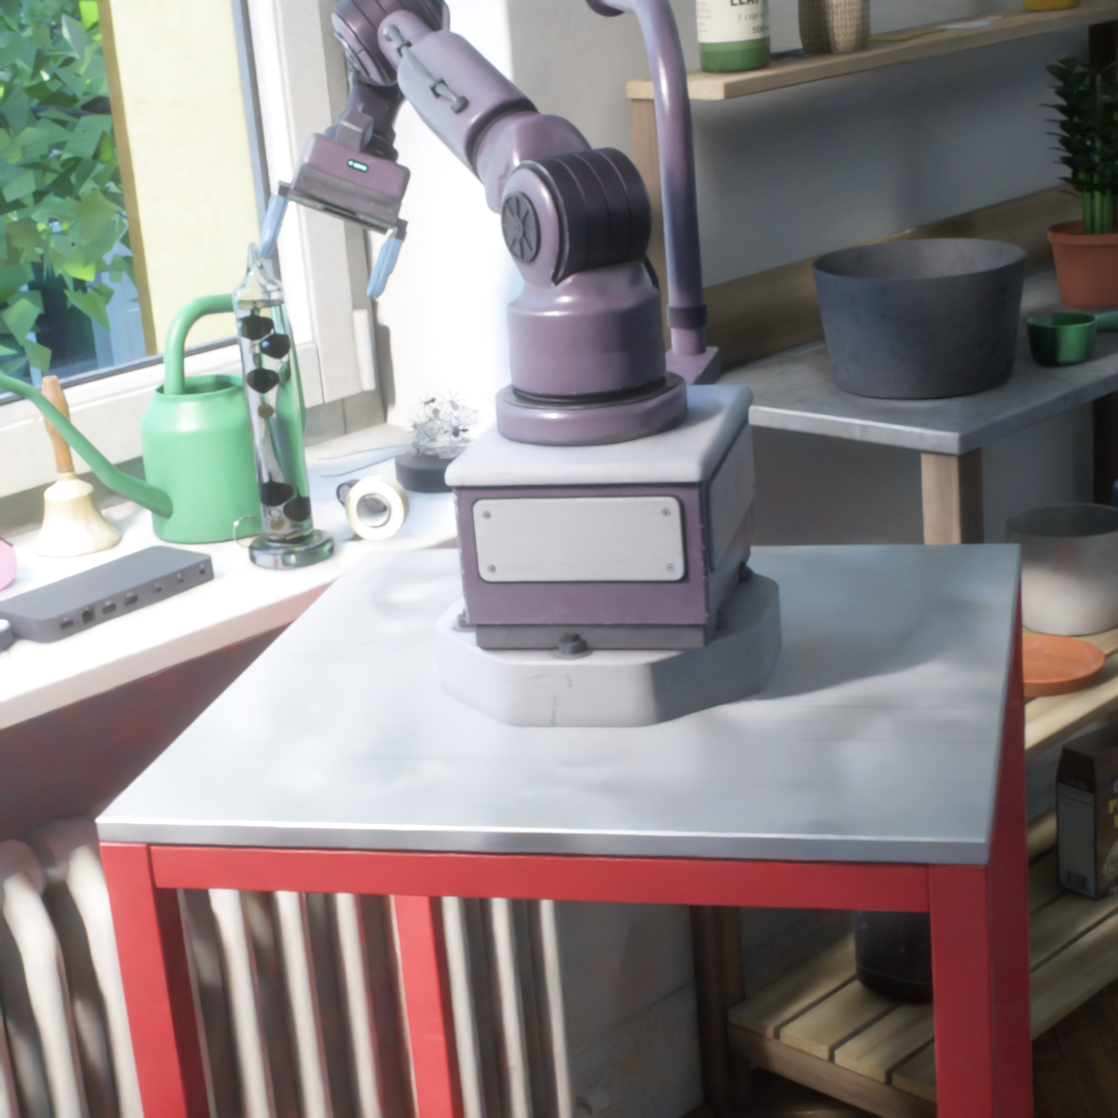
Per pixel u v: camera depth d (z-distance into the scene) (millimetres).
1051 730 2339
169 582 1853
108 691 1730
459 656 1482
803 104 2441
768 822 1269
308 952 1915
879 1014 2459
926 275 2307
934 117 2617
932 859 1233
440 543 1958
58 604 1795
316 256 2265
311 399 2289
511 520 1412
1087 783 2626
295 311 2279
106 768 1909
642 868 1280
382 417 2391
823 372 2309
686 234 1635
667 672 1421
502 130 1458
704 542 1390
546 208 1400
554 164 1412
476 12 2129
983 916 1237
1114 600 2590
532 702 1436
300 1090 1948
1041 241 2756
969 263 2284
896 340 2138
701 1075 2562
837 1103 2545
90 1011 1816
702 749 1381
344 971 1958
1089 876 2661
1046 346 2237
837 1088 2402
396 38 1579
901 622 1572
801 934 2663
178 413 1976
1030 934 2602
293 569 1904
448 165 2216
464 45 1540
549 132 1449
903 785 1302
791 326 2429
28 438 2055
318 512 2071
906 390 2158
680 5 2276
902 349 2140
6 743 1833
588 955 2404
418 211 2268
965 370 2149
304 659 1607
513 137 1445
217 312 2012
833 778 1320
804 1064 2429
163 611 1823
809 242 2486
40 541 2018
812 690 1461
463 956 2051
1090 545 2551
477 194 2198
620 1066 2453
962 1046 1265
